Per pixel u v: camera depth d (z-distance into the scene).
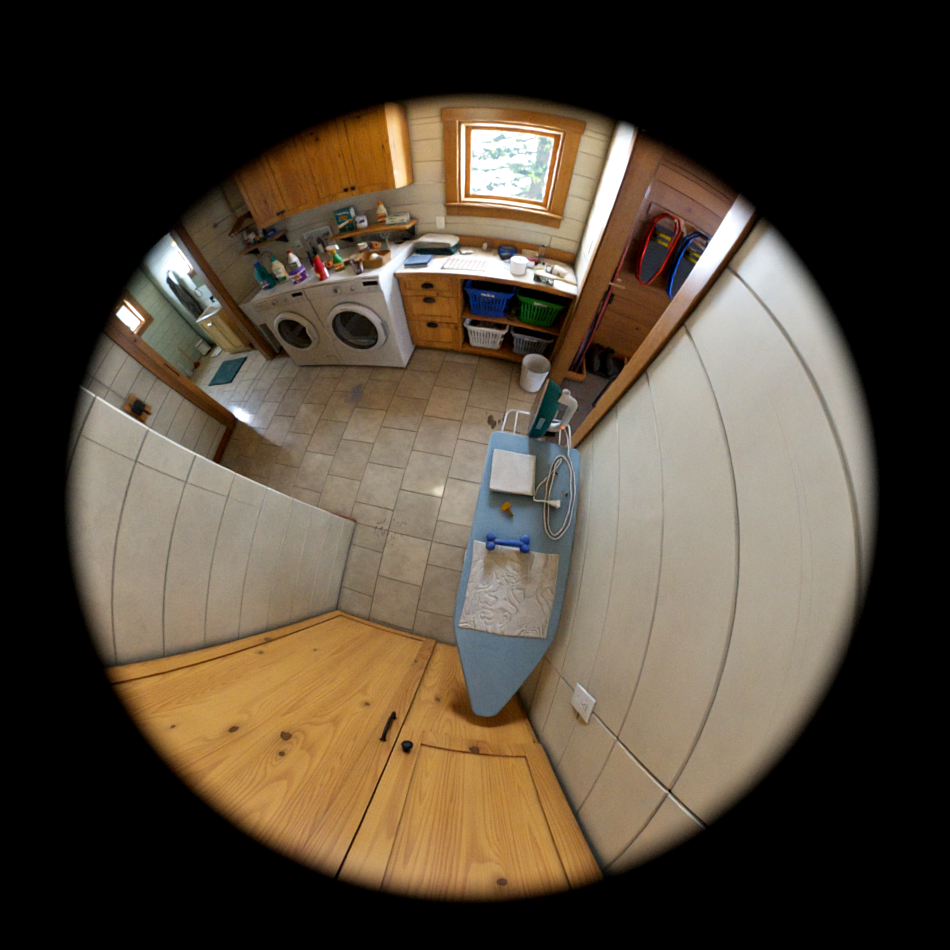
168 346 1.603
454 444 1.880
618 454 0.670
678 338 0.379
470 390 2.021
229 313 1.353
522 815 0.254
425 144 0.516
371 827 0.170
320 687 0.625
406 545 1.680
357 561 1.641
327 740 0.392
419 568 1.642
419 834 0.182
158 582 0.322
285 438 1.889
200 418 1.463
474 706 0.665
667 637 0.317
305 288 1.171
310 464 1.825
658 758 0.188
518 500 0.857
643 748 0.230
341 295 1.276
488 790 0.341
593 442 0.873
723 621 0.214
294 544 1.039
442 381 2.040
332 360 2.014
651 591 0.406
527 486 0.852
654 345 0.462
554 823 0.216
